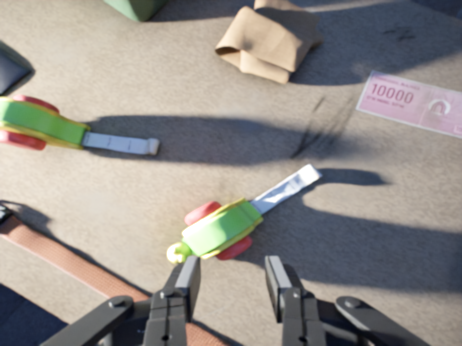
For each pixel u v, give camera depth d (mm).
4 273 268
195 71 311
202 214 226
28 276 267
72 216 279
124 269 267
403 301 259
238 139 293
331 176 284
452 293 260
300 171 280
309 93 303
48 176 287
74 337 78
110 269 267
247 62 291
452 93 301
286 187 279
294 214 276
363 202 278
